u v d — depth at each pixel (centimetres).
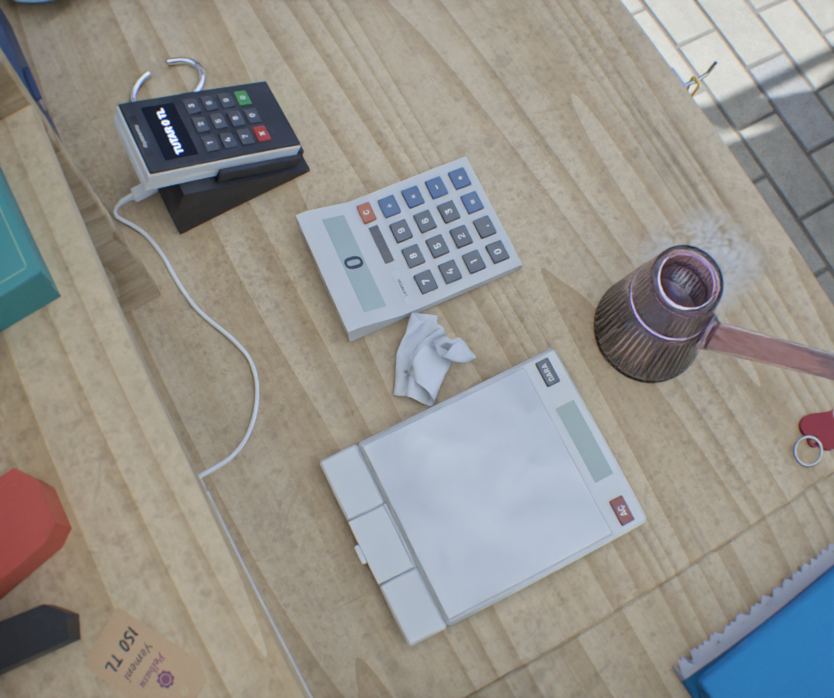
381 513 68.2
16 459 40.5
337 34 82.1
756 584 69.0
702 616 68.2
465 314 74.7
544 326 74.6
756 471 71.6
